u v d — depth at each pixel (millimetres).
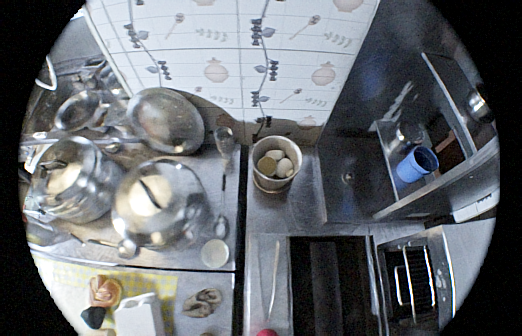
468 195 603
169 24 564
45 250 785
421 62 606
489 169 434
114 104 1015
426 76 653
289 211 938
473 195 605
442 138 793
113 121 971
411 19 487
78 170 721
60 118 1078
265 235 734
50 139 1036
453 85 510
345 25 564
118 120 974
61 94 1198
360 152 1028
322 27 575
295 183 999
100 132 1058
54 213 697
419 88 703
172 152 988
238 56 668
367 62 627
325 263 745
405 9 465
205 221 847
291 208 944
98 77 1256
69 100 1123
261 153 931
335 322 665
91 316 617
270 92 806
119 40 596
